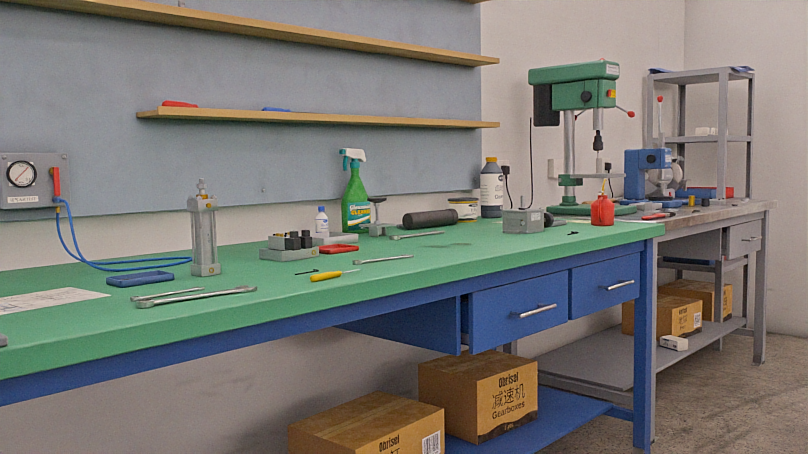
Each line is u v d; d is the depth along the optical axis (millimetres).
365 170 2283
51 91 1564
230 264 1554
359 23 2232
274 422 2119
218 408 1973
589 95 2668
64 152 1591
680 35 4187
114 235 1731
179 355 1077
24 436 1601
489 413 2112
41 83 1548
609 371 2777
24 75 1522
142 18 1683
